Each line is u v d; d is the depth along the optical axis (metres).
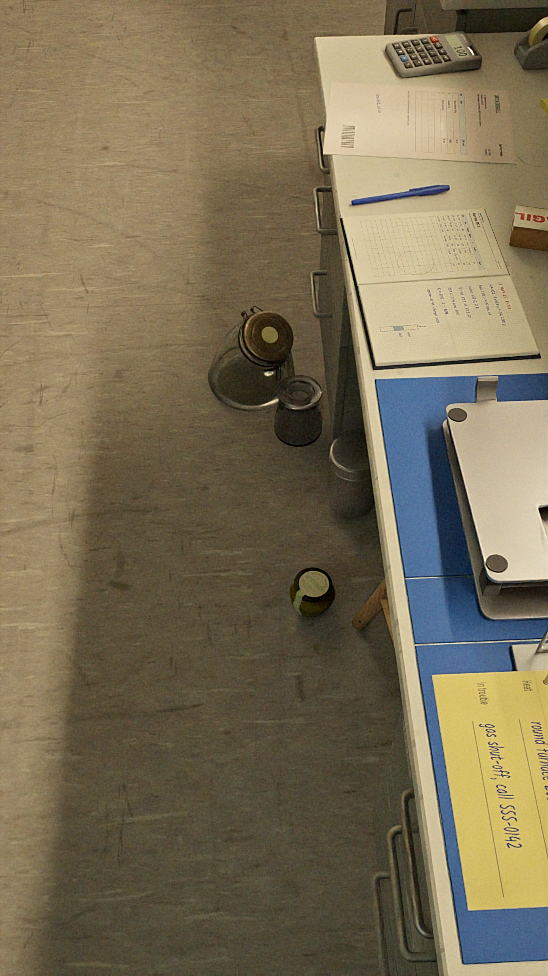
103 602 1.776
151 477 1.959
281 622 1.748
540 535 0.921
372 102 1.487
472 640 0.903
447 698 0.860
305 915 1.437
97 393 2.106
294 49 3.031
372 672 1.686
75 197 2.551
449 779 0.815
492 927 0.747
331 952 1.406
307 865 1.482
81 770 1.577
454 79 1.532
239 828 1.518
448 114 1.465
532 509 0.944
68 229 2.466
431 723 0.852
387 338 1.149
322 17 3.160
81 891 1.459
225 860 1.487
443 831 0.793
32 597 1.783
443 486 1.017
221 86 2.895
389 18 2.339
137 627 1.743
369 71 1.548
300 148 2.690
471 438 1.013
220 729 1.621
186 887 1.463
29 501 1.922
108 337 2.216
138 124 2.767
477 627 0.912
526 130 1.441
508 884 0.764
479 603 0.924
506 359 1.136
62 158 2.663
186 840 1.506
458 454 0.997
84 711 1.641
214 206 2.524
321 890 1.459
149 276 2.350
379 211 1.318
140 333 2.224
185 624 1.746
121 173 2.618
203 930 1.425
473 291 1.201
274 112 2.805
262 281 2.337
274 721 1.629
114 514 1.901
